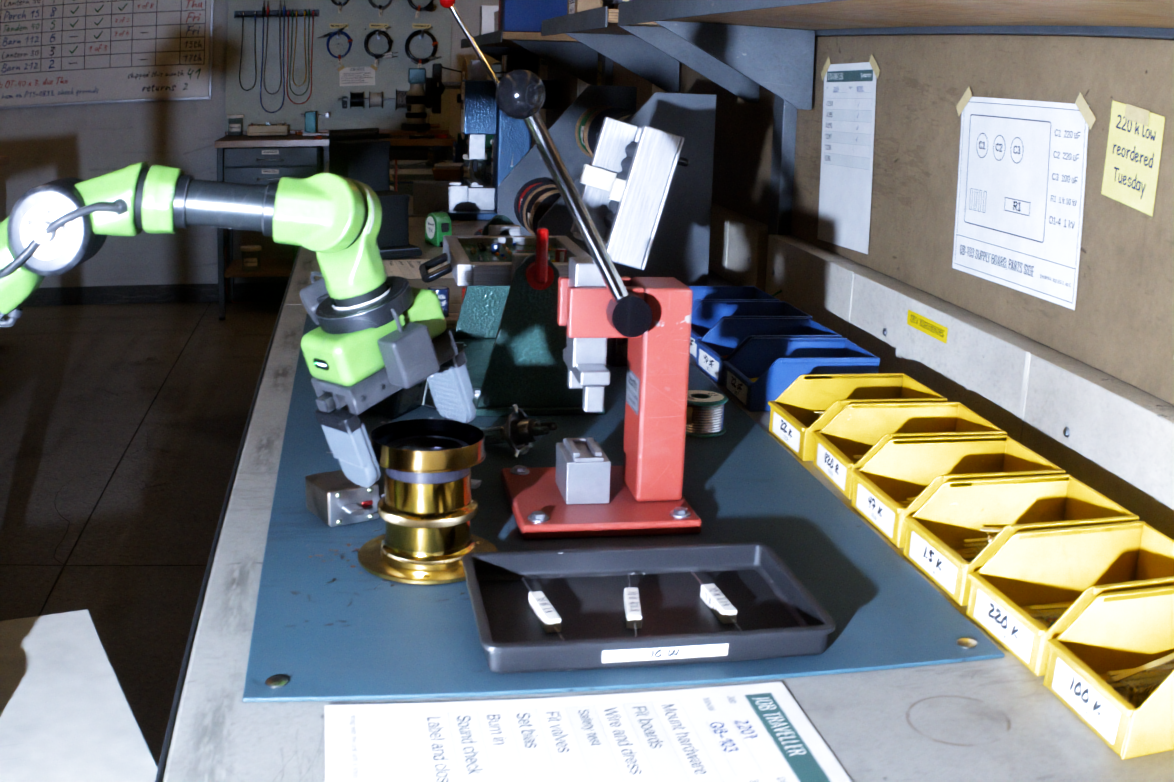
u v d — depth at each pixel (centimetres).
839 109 179.0
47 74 623.4
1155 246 105.0
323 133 643.1
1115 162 110.4
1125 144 108.5
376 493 102.6
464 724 71.7
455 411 96.4
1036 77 124.1
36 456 401.7
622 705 74.8
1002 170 132.5
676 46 206.3
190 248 664.6
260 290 677.4
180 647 274.8
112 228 83.2
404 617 85.1
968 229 141.1
